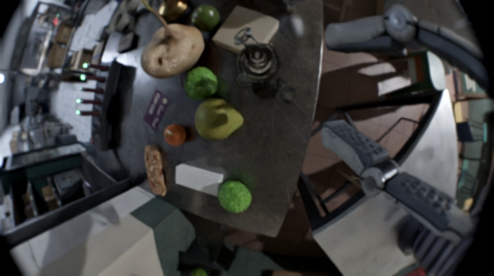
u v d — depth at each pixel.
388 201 0.196
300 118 0.248
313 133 1.000
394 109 0.908
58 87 2.370
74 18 0.539
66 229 0.108
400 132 0.909
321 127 0.982
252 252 1.321
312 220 0.288
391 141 0.949
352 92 1.008
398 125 0.910
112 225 0.194
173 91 0.293
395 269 0.180
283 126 0.256
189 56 0.219
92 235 0.142
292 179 0.263
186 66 0.232
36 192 0.464
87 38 1.772
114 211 0.232
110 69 0.322
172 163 0.313
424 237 0.097
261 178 0.275
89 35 1.746
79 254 0.088
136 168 0.344
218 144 0.284
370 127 0.999
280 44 0.239
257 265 1.141
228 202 0.233
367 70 0.941
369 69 0.934
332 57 1.009
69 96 2.095
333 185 1.127
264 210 0.281
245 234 1.358
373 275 0.206
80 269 0.066
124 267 0.141
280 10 0.227
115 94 0.375
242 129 0.272
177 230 0.344
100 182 0.468
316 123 1.112
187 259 0.346
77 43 1.957
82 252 0.096
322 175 1.142
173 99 0.295
